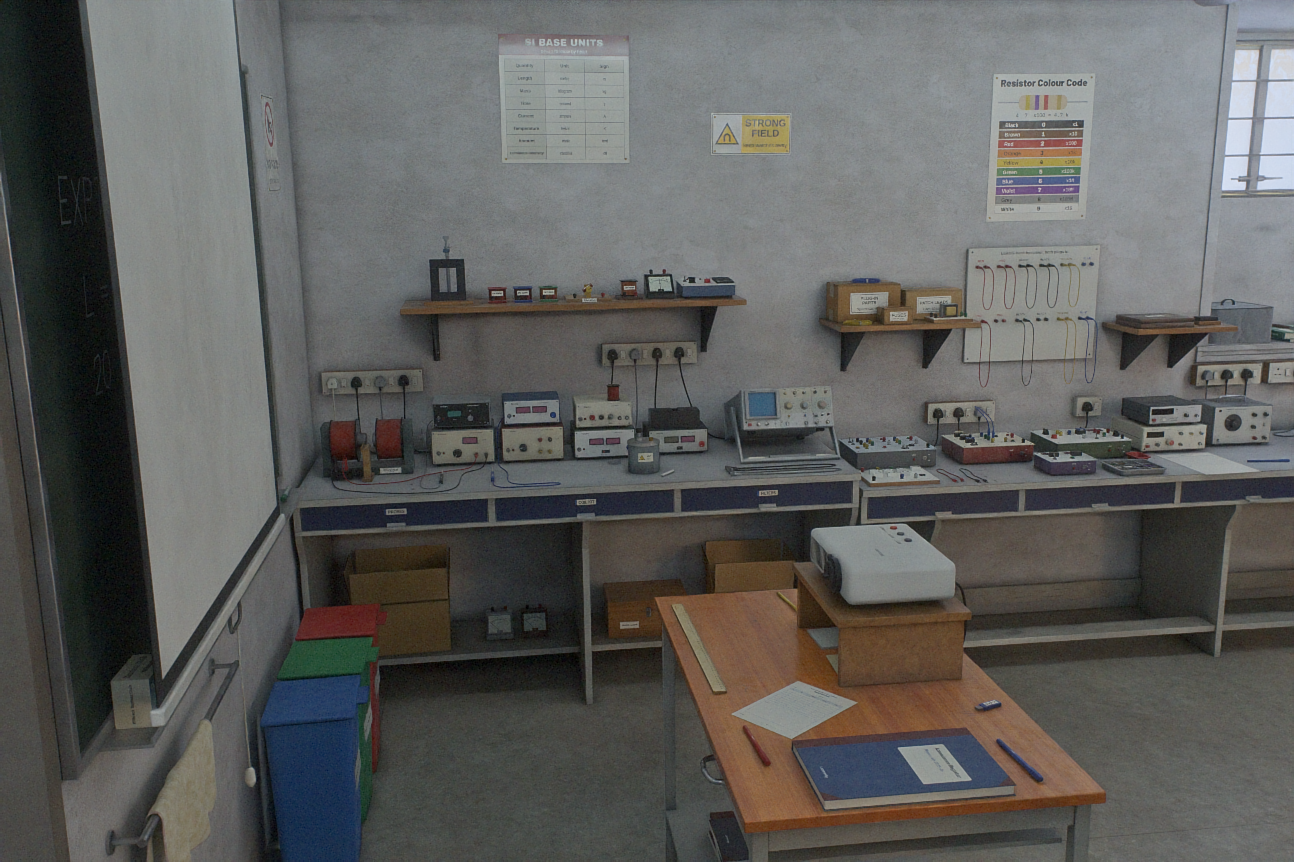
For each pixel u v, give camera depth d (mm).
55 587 1710
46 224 1757
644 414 4446
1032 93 4391
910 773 1990
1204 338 4687
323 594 4124
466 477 3941
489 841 3215
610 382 4402
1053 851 3136
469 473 3995
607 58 4156
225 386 2334
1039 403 4657
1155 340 4668
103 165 1657
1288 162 4988
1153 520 4735
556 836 3234
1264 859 3096
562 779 3539
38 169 1737
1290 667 4279
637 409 4383
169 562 1894
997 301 4526
